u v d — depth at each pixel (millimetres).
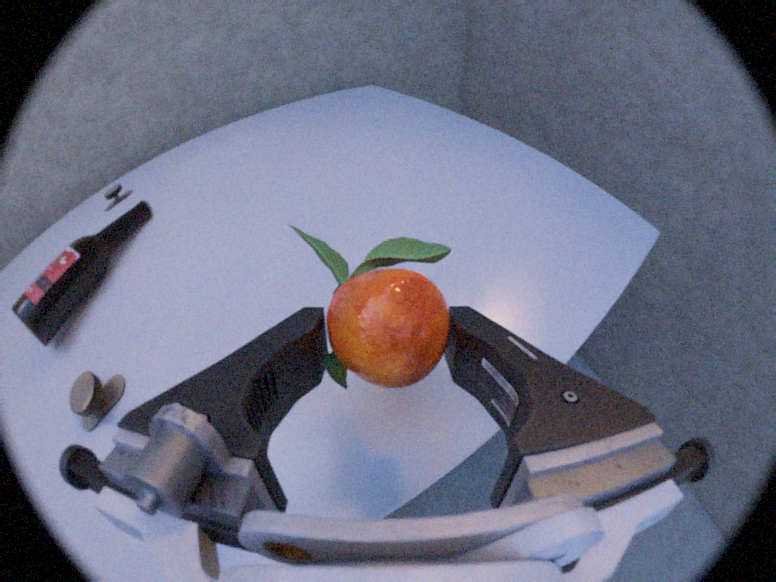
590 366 948
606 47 413
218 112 539
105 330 197
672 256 531
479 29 664
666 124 401
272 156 383
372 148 382
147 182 383
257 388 76
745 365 384
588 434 51
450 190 312
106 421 145
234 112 564
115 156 434
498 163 359
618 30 360
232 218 289
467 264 241
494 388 89
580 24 424
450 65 780
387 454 152
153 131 465
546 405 61
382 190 311
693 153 376
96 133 367
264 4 403
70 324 198
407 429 161
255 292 224
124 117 394
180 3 297
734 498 386
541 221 281
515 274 234
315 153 379
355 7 510
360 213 285
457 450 152
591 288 225
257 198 311
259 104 587
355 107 518
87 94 296
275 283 230
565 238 265
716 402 480
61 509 88
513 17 551
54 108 254
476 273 235
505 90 741
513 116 775
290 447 152
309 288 226
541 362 79
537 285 227
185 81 436
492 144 401
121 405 155
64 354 175
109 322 202
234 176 352
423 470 145
